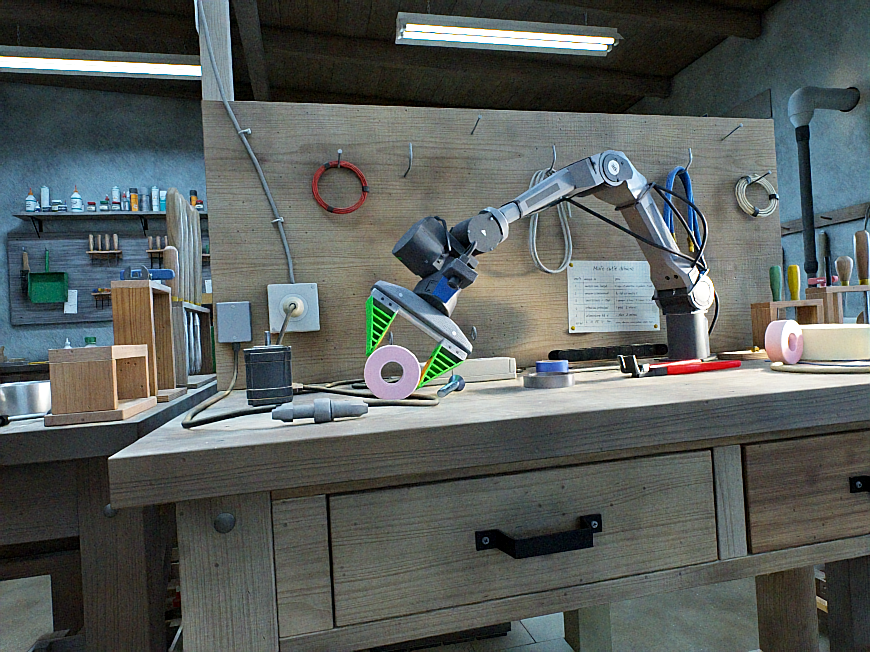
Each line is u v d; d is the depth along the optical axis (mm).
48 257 3905
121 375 866
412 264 757
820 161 2966
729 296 1207
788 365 839
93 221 4042
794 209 3138
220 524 482
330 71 4045
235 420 598
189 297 1366
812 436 638
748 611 1729
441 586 532
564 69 3916
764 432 570
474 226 781
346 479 473
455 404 622
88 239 4005
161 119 4160
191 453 446
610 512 574
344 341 1019
